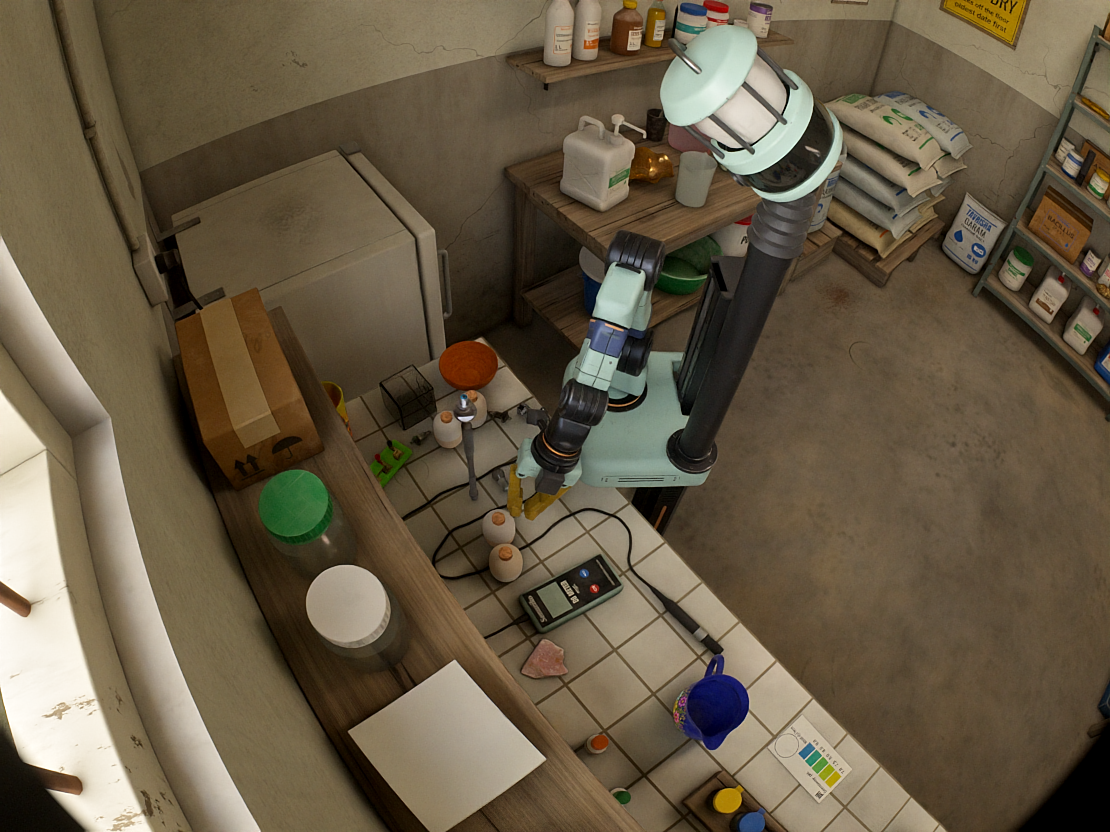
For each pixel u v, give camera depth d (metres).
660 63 2.106
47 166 0.367
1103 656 1.415
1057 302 2.514
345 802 0.365
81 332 0.360
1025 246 2.838
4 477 0.265
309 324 1.150
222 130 1.291
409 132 1.674
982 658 1.533
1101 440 2.220
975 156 2.911
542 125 1.976
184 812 0.193
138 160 1.175
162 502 0.406
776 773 0.719
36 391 0.303
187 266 1.105
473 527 1.018
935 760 1.297
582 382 0.764
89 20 0.763
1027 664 1.479
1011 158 2.695
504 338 2.491
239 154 1.367
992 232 2.861
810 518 1.972
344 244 1.167
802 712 0.791
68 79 0.514
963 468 2.120
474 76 1.679
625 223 1.804
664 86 0.533
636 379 1.030
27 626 0.206
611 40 1.748
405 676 0.526
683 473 0.981
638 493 1.404
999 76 2.520
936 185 2.897
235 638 0.401
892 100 2.831
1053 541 1.839
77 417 0.339
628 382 1.041
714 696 0.805
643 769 0.736
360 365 1.318
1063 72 2.136
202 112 1.222
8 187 0.258
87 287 0.420
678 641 0.889
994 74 2.542
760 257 0.655
